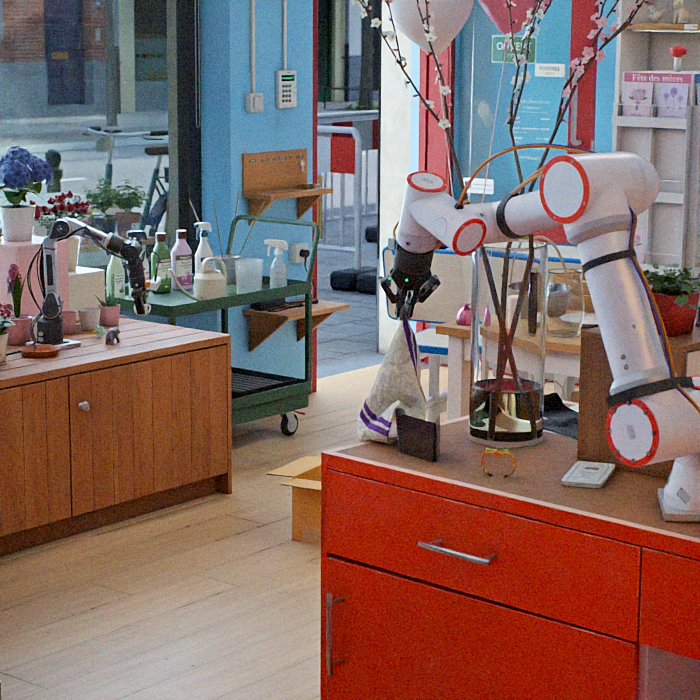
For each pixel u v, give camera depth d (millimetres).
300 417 7782
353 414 7847
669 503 3037
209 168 7741
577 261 6639
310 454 7125
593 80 8176
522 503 3124
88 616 5187
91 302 6733
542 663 3141
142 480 6154
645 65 8169
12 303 6428
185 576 5563
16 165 6377
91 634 5036
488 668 3231
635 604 2982
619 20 7958
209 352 6342
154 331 6473
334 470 3448
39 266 6143
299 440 7359
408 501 3315
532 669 3159
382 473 3352
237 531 6053
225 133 7652
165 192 11024
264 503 6403
